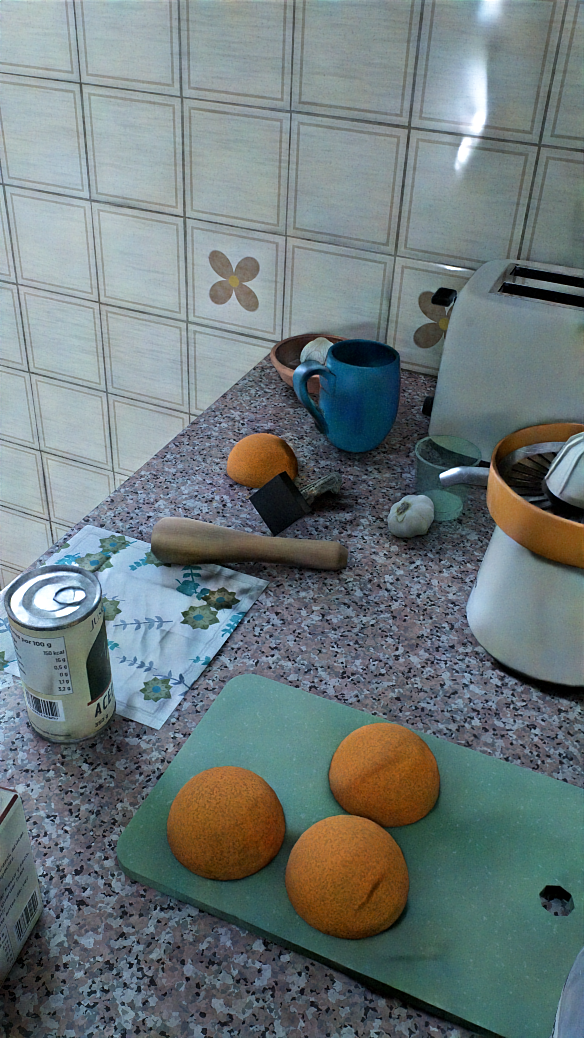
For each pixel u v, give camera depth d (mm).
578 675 705
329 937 533
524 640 706
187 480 951
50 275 1352
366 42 1003
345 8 994
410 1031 499
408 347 1175
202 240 1217
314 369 948
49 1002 504
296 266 1180
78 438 1506
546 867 578
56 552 838
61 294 1363
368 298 1162
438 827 599
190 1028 496
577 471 662
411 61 994
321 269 1168
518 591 696
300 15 1017
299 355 1192
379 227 1107
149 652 735
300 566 825
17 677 707
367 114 1043
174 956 528
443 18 960
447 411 975
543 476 712
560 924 546
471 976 517
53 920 543
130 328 1343
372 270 1140
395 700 704
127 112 1164
